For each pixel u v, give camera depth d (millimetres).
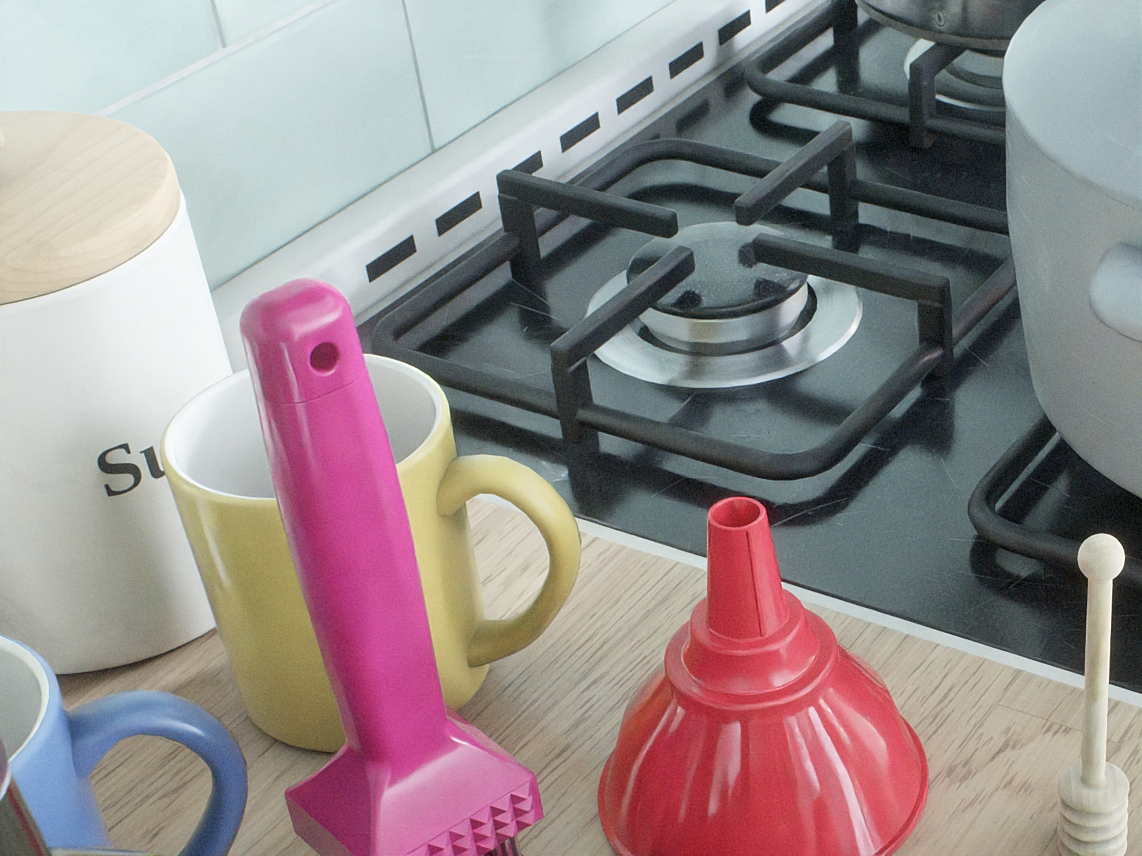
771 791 584
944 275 897
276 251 857
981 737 648
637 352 846
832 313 869
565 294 889
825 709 592
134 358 633
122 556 659
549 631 693
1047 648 696
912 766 623
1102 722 576
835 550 742
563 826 620
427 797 557
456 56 929
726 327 839
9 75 729
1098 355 658
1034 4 965
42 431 626
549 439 801
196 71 803
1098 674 564
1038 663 692
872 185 931
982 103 1028
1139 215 614
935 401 818
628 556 726
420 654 541
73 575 656
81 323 616
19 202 624
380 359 645
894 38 1097
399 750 551
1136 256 615
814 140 909
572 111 970
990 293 855
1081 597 718
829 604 719
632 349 848
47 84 744
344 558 509
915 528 751
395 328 842
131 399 637
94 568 657
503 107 966
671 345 854
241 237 842
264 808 629
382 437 505
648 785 594
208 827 562
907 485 773
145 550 663
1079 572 729
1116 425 671
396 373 644
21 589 656
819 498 767
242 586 607
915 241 922
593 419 788
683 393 826
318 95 860
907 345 852
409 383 642
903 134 1007
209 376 667
